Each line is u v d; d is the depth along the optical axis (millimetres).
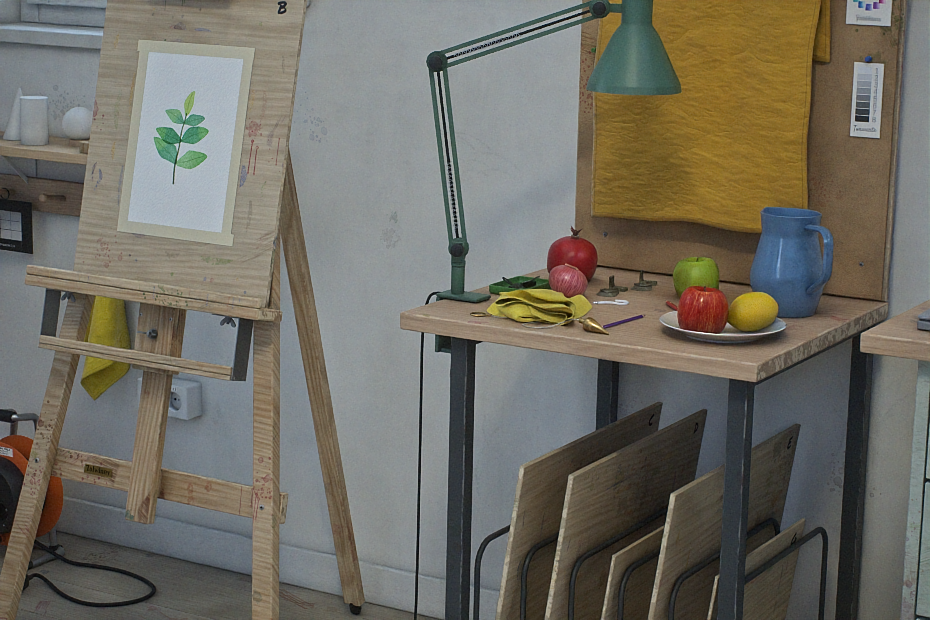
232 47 3297
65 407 3485
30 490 3495
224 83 3302
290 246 3648
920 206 3357
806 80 3299
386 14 3823
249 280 3260
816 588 3563
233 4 3301
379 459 3996
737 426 2970
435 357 3891
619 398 3702
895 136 3299
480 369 3843
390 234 3898
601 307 3261
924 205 3353
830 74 3332
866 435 3439
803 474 3541
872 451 3469
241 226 3273
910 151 3350
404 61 3819
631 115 3466
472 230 3803
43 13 4433
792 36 3299
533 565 3294
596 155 3522
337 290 3982
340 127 3917
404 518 3988
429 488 3947
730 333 3070
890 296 3408
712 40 3368
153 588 4083
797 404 3525
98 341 4191
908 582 2885
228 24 3304
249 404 4139
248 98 3278
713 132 3403
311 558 4104
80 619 3925
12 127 4208
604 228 3589
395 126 3853
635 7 3168
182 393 4161
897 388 3428
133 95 3394
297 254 3648
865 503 3491
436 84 3792
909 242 3376
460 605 3272
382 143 3874
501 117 3733
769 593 3275
